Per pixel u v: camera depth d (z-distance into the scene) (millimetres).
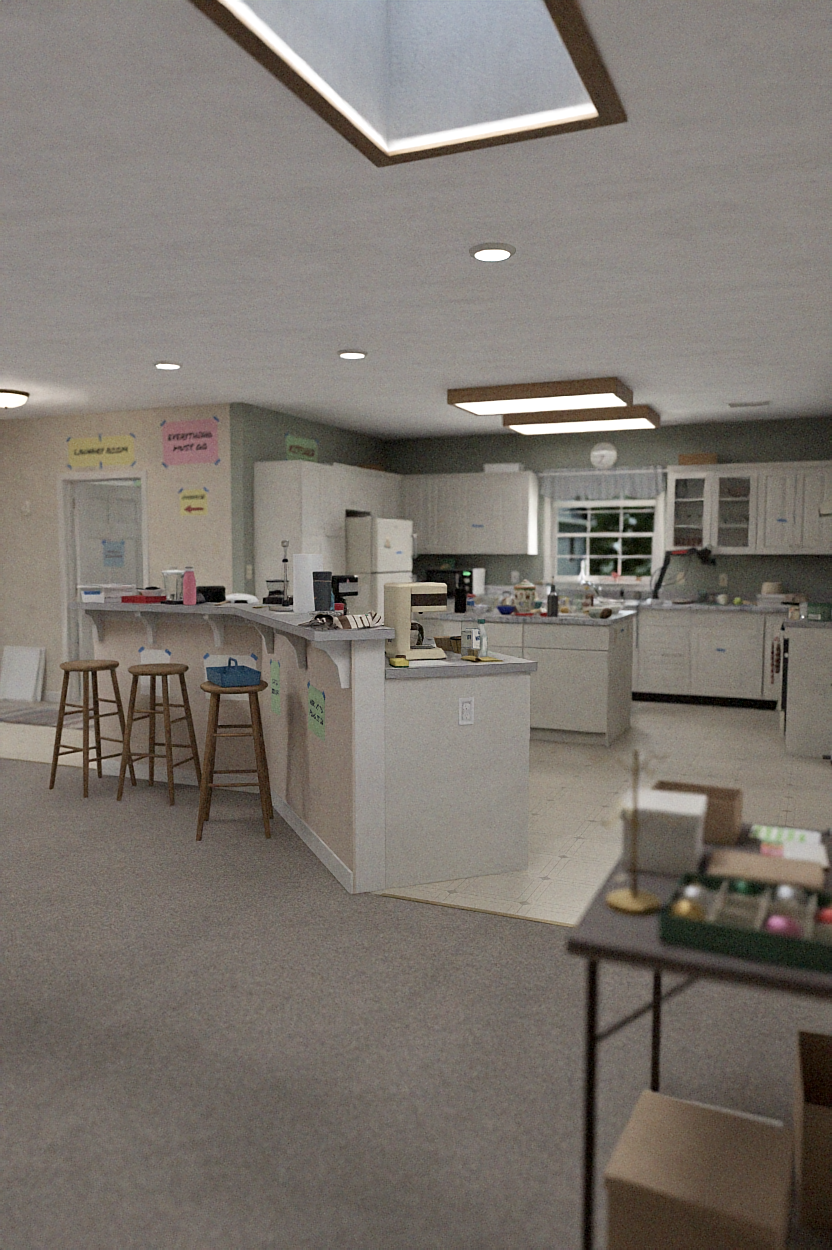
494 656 4157
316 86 2407
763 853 2038
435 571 9404
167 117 2593
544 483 9250
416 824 3820
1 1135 2192
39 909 3575
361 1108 2299
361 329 5050
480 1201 1971
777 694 8038
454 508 9397
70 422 8221
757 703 8171
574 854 4234
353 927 3407
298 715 4487
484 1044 2599
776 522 8194
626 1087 2391
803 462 8041
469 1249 1836
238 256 3808
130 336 5225
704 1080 2424
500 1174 2057
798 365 6007
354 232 3520
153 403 7578
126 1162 2096
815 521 8067
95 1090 2375
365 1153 2127
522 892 3760
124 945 3249
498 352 5626
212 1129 2215
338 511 8104
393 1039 2625
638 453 8938
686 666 8328
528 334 5161
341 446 9081
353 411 7989
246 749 5321
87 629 8589
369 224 3434
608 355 5708
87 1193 1995
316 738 4190
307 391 6999
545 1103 2321
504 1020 2732
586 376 6388
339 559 8153
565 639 6612
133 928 3396
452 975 3022
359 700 3682
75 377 6456
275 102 2505
